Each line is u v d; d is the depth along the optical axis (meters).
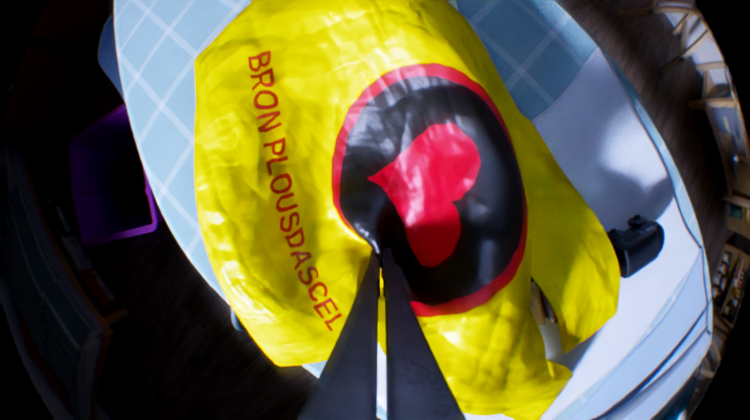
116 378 1.274
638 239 0.179
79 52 1.052
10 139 0.747
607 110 0.206
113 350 1.241
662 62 0.932
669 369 0.205
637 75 0.960
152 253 1.145
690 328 0.224
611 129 0.208
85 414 0.934
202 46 0.215
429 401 0.097
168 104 0.222
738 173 0.771
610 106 0.205
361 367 0.113
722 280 0.966
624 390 0.236
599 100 0.205
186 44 0.215
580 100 0.207
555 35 0.202
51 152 1.129
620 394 0.236
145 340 1.207
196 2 0.210
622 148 0.209
